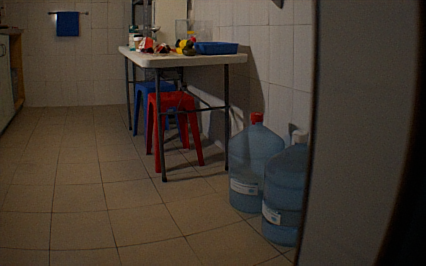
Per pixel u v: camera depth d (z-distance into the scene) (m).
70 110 2.801
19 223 0.838
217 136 2.111
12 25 2.632
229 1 1.916
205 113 2.308
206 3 2.257
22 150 1.611
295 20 1.333
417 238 0.333
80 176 1.441
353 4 0.332
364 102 0.315
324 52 0.378
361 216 0.295
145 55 1.559
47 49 2.847
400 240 0.265
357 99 0.325
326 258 0.336
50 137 1.965
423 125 0.250
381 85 0.294
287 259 0.854
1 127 1.678
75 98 3.000
